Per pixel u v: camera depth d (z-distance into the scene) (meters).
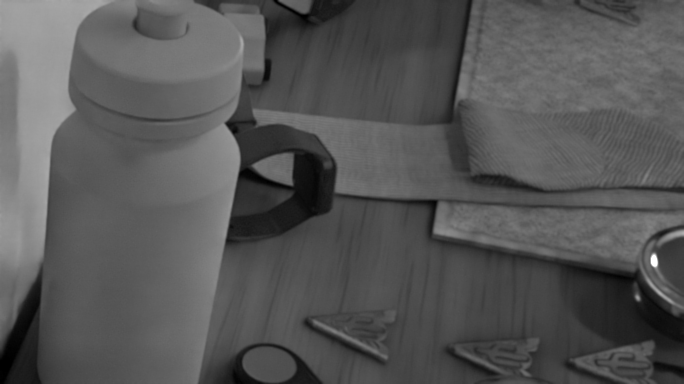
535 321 0.727
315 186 0.748
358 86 0.888
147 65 0.517
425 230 0.781
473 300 0.738
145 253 0.567
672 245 0.722
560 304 0.738
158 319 0.597
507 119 0.841
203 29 0.533
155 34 0.525
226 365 0.696
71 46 0.698
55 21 0.647
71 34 0.690
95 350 0.614
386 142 0.838
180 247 0.569
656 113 0.869
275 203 0.795
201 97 0.522
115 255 0.570
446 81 0.895
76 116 0.567
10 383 0.682
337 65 0.905
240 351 0.688
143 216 0.553
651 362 0.707
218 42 0.530
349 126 0.850
